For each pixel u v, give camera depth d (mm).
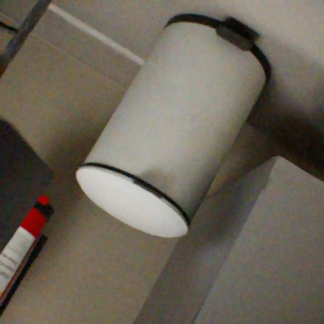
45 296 2244
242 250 1772
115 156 1948
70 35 2441
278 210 1817
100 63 2445
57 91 2392
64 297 2257
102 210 2343
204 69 2024
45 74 2395
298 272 1794
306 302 1782
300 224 1822
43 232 2284
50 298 2246
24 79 2375
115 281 2304
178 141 1960
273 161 1864
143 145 1946
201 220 2226
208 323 1714
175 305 1939
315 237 1824
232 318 1730
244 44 2027
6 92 2352
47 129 2357
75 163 2355
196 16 2092
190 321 1728
